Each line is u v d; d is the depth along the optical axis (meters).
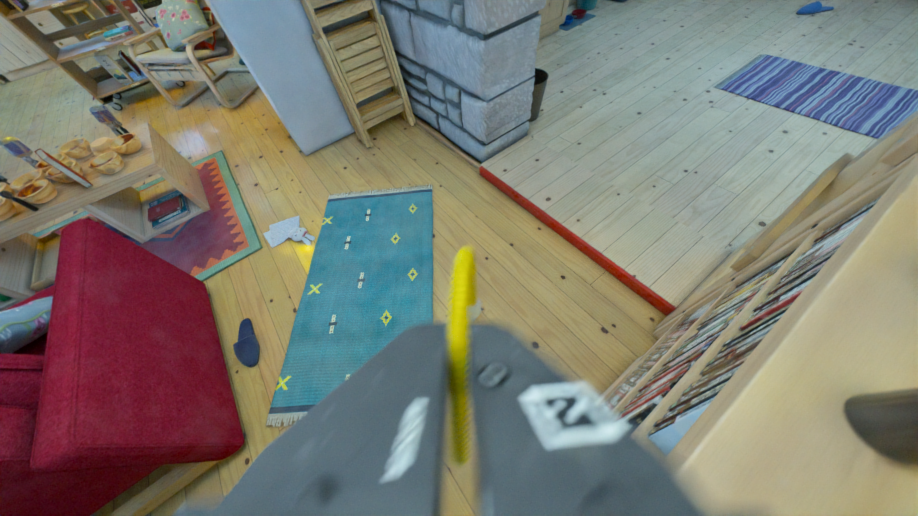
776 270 0.614
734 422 0.250
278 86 1.772
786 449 0.237
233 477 1.074
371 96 2.152
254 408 1.200
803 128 1.657
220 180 2.091
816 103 1.751
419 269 1.480
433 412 0.063
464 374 0.102
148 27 4.108
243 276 1.590
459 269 0.115
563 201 1.556
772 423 0.247
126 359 0.867
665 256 1.310
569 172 1.671
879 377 0.257
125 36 2.699
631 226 1.419
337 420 0.062
